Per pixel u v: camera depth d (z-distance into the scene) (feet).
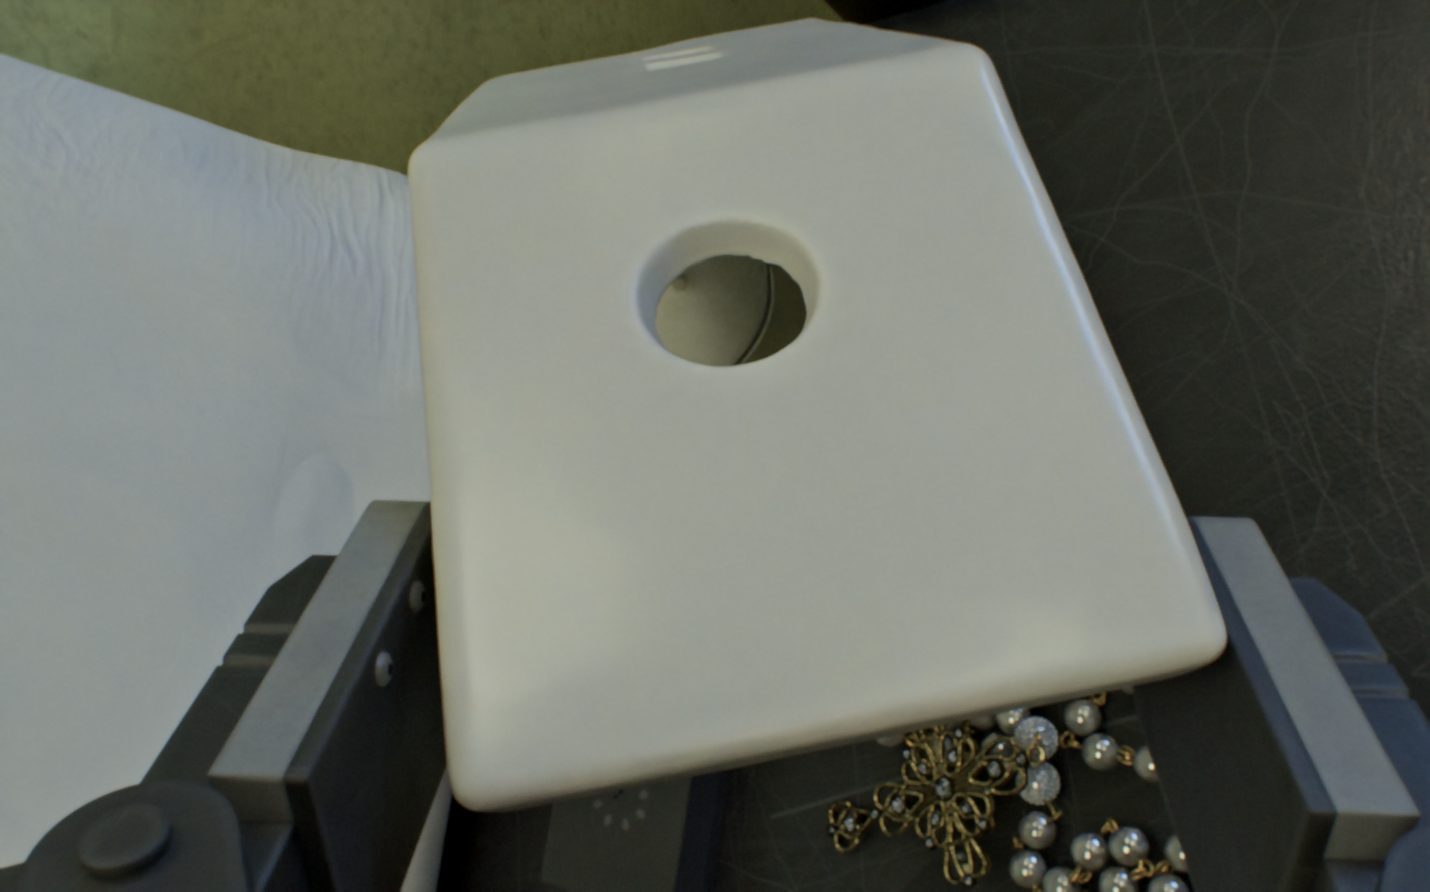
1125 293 1.314
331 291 1.588
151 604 1.400
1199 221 1.286
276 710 0.280
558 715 0.293
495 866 1.645
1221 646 0.294
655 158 0.381
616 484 0.323
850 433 0.326
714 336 0.696
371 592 0.319
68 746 1.338
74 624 1.356
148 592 1.400
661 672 0.296
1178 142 1.323
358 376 1.592
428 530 0.345
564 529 0.317
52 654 1.342
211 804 0.251
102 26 2.025
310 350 1.554
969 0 1.569
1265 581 0.319
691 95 0.399
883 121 0.382
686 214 0.368
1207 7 1.349
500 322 0.352
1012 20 1.501
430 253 0.368
